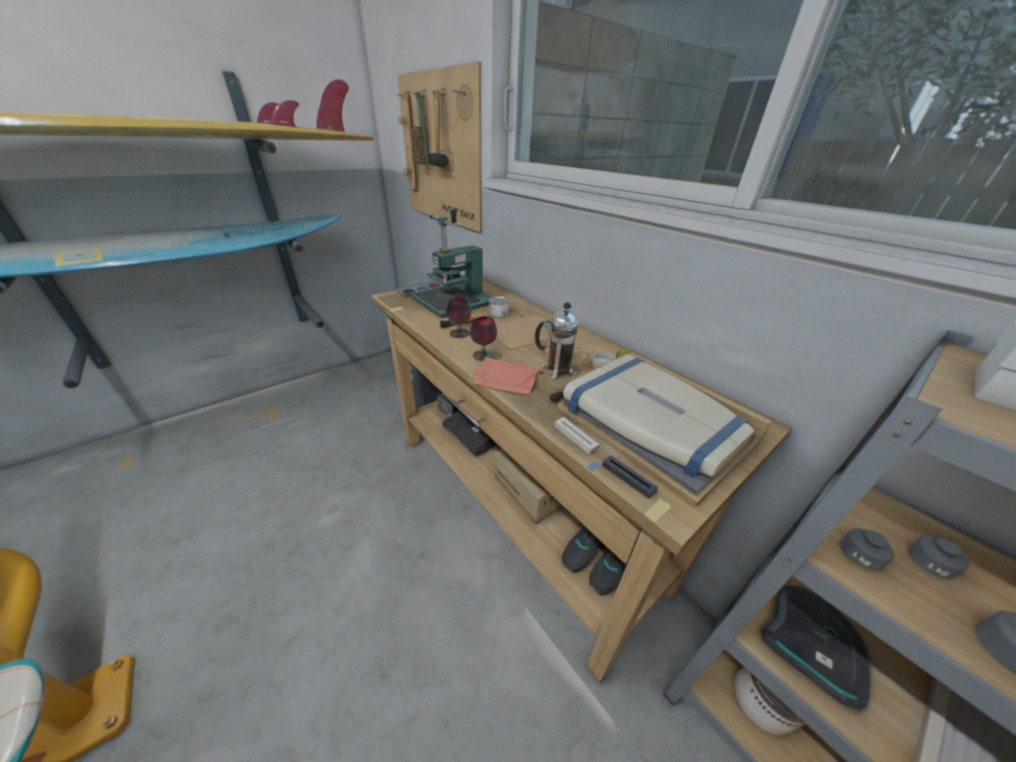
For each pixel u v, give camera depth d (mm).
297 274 2341
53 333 1798
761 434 897
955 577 690
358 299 2661
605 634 1091
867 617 651
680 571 1339
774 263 884
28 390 1835
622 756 1092
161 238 1641
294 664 1254
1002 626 580
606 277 1277
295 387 2560
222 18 1671
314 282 2425
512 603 1435
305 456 2035
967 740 768
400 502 1804
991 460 473
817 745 1021
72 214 1664
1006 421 504
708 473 767
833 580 680
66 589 1431
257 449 2068
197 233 1740
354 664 1259
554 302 1522
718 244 966
